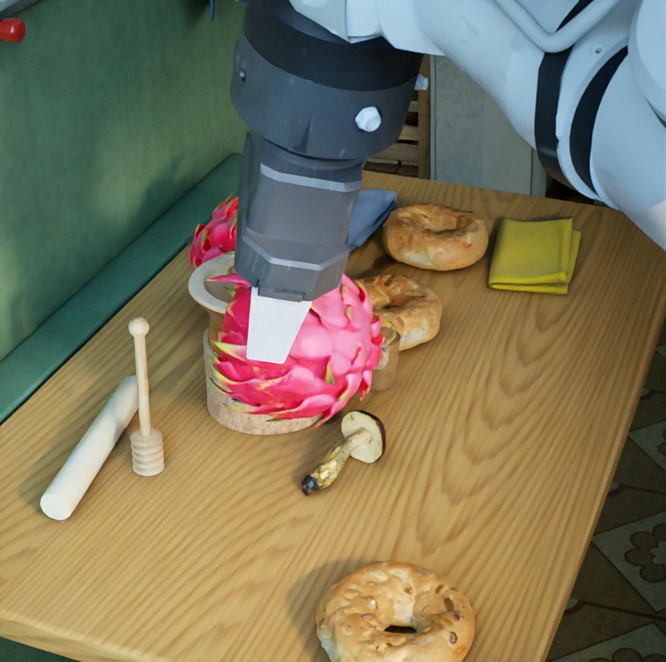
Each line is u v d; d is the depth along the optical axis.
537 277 1.040
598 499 0.816
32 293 1.062
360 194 1.199
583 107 0.431
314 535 0.819
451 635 0.689
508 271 1.059
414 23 0.528
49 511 0.857
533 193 2.681
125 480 0.888
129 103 1.145
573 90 0.430
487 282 1.067
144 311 1.079
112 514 0.858
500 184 2.705
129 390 0.947
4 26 0.890
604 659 1.756
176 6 1.189
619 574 1.903
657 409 2.255
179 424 0.938
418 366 0.970
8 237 1.018
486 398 0.926
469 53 0.491
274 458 0.892
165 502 0.863
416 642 0.691
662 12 0.380
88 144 1.097
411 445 0.888
